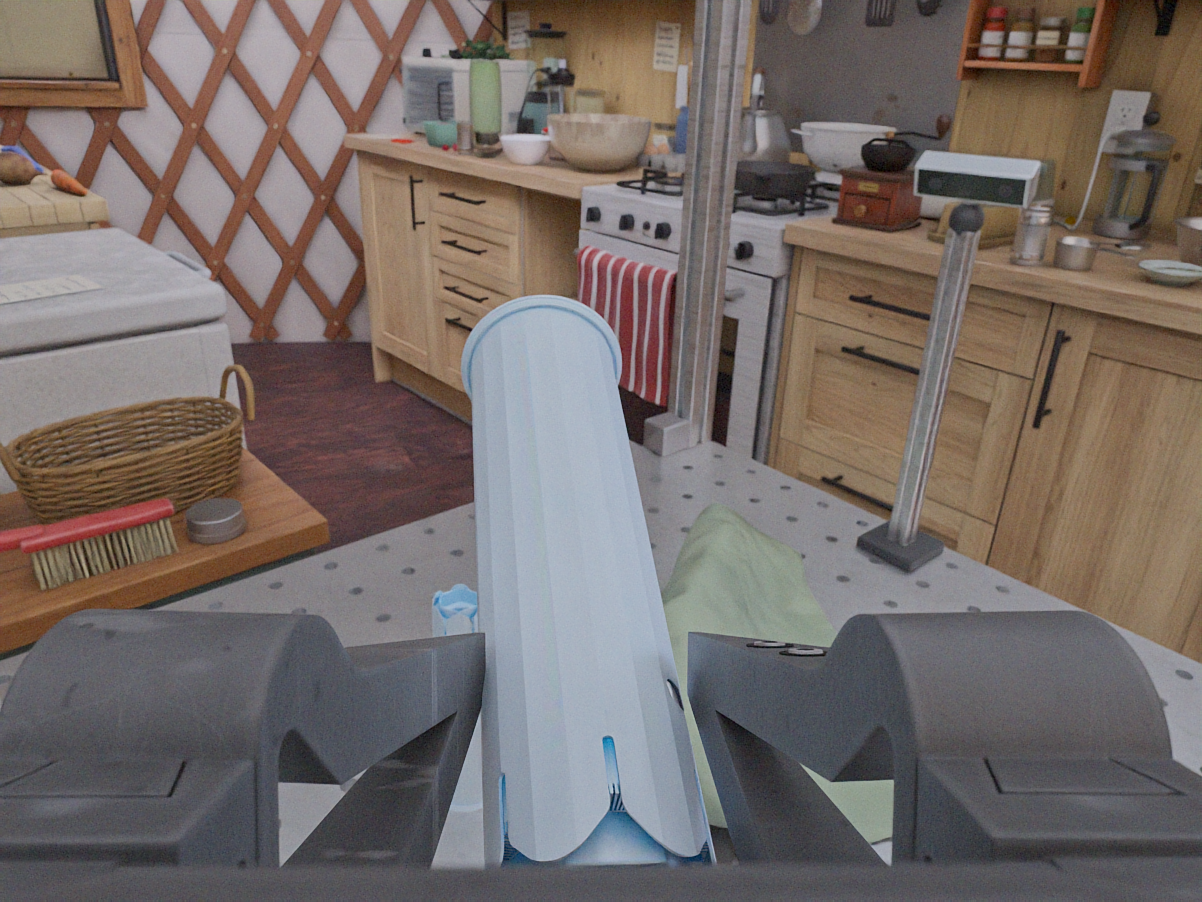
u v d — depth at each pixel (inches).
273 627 2.73
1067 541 59.80
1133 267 57.40
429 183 106.93
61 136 129.09
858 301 64.95
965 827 2.21
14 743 2.50
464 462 108.68
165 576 41.44
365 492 100.74
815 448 73.69
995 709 2.57
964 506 64.64
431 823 4.30
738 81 35.40
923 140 82.40
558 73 94.74
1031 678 2.62
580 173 89.83
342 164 136.70
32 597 39.19
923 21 79.55
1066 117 72.81
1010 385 59.67
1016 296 57.83
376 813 4.14
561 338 8.22
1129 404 54.60
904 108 82.99
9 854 2.02
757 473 39.34
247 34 129.09
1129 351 53.54
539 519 6.10
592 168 90.26
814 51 88.52
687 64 93.85
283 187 138.47
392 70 131.57
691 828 4.42
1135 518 56.08
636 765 4.54
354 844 3.97
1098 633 2.76
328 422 118.49
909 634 2.73
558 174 88.64
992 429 61.46
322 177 138.59
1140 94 66.80
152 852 2.03
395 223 116.37
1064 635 2.75
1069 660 2.67
